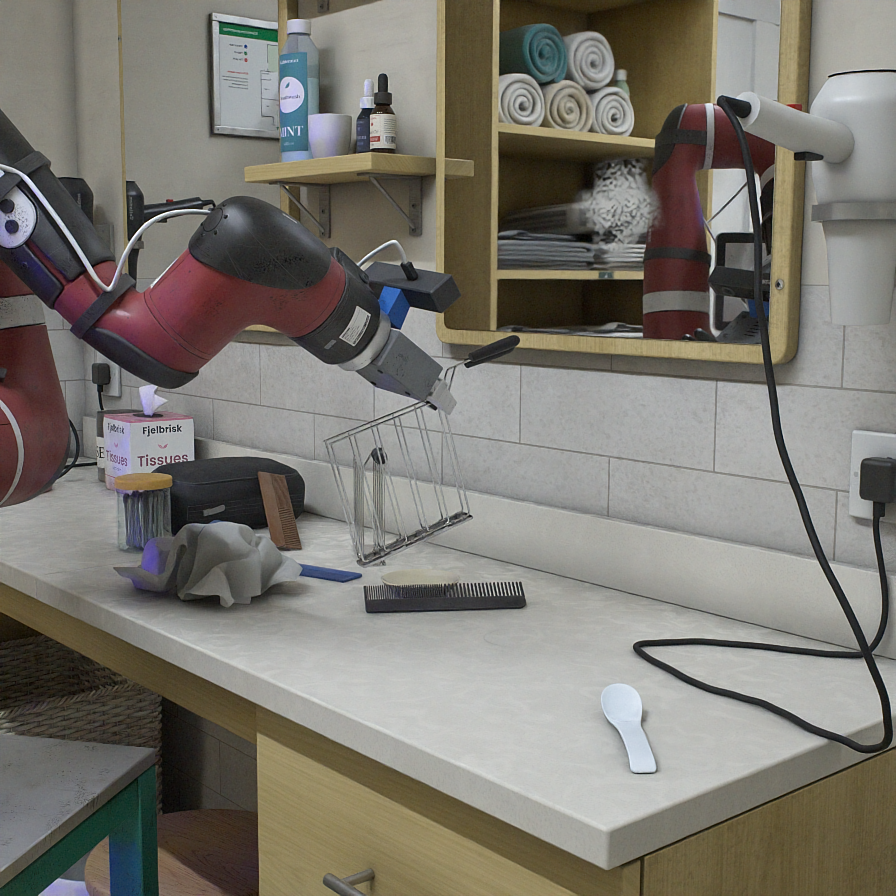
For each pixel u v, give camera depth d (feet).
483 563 5.264
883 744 3.046
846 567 4.058
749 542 4.399
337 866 3.652
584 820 2.789
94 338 3.734
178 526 5.670
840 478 4.106
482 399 5.387
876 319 3.672
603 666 3.878
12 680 7.931
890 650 3.961
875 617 3.991
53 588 4.888
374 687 3.671
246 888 5.235
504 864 3.093
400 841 3.410
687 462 4.577
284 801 3.844
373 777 3.481
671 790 2.943
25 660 7.987
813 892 3.293
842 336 4.058
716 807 2.981
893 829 3.526
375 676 3.772
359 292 3.881
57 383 4.435
